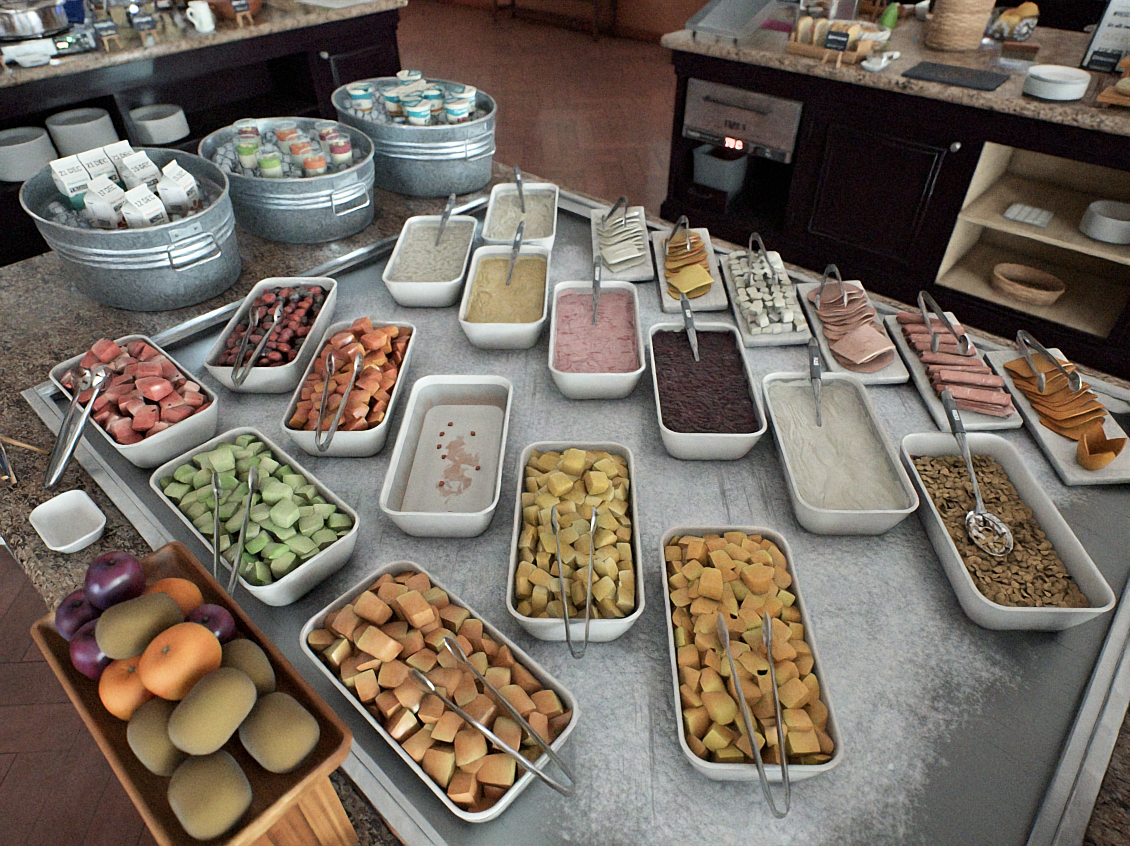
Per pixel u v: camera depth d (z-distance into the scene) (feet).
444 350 4.756
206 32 11.768
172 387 4.049
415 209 6.373
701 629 2.802
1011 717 2.793
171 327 4.939
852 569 3.346
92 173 5.312
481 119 6.208
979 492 3.422
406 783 2.630
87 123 11.150
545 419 4.202
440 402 4.208
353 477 3.852
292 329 4.551
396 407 4.192
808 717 2.532
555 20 25.358
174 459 3.613
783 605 2.935
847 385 4.111
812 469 3.627
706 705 2.585
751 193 12.744
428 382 4.143
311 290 4.939
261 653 2.158
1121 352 9.213
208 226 4.930
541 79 20.168
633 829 2.501
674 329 4.547
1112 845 2.409
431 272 5.233
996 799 2.563
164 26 12.148
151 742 1.917
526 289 5.065
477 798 2.378
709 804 2.562
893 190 10.193
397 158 6.357
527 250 5.367
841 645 3.042
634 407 4.277
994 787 2.594
